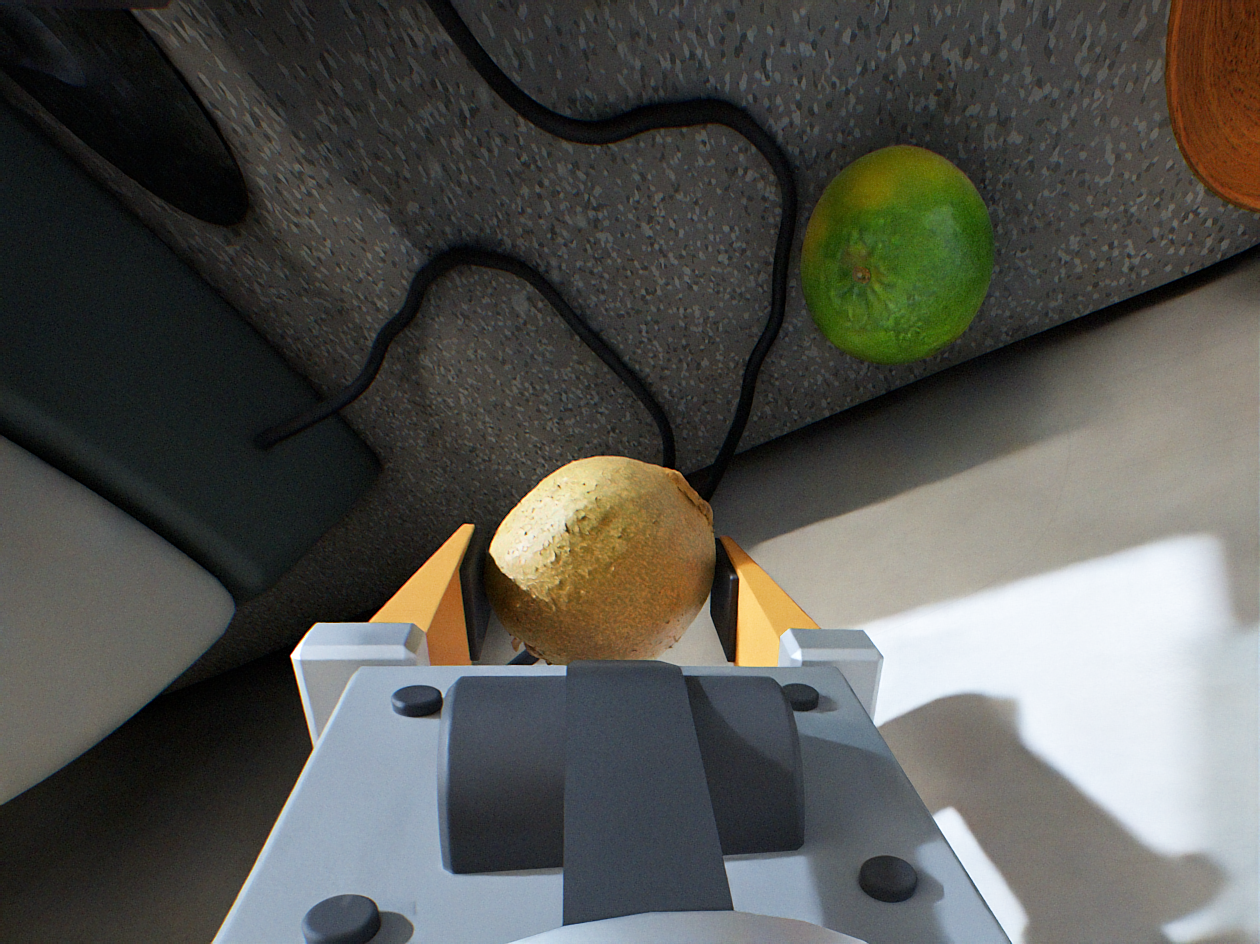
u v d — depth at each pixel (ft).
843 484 1.240
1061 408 1.083
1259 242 1.064
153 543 1.226
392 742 0.310
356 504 1.694
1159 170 1.025
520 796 0.253
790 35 0.995
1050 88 0.986
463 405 1.465
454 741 0.252
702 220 1.157
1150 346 1.083
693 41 1.017
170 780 1.917
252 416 1.369
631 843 0.211
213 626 1.275
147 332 1.287
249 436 1.359
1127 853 0.611
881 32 0.978
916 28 0.971
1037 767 0.704
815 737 0.356
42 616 1.118
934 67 0.989
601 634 0.604
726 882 0.204
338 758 0.296
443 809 0.247
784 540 1.211
